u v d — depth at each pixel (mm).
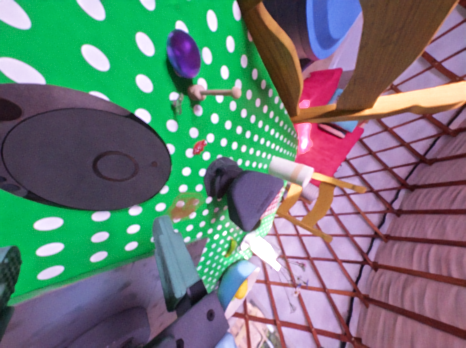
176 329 67
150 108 190
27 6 122
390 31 248
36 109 123
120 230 229
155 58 175
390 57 283
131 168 181
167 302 98
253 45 264
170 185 258
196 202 323
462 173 1591
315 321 1401
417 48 265
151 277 304
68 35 135
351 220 2000
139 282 287
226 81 253
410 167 2003
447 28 1989
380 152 2210
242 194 252
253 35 289
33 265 181
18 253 83
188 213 320
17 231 161
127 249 252
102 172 164
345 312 1443
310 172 447
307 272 1718
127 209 223
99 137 151
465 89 319
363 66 307
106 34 147
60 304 207
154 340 63
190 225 342
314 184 1445
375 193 2018
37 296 187
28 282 186
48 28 129
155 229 128
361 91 360
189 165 269
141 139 176
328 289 1549
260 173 267
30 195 139
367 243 1801
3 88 115
